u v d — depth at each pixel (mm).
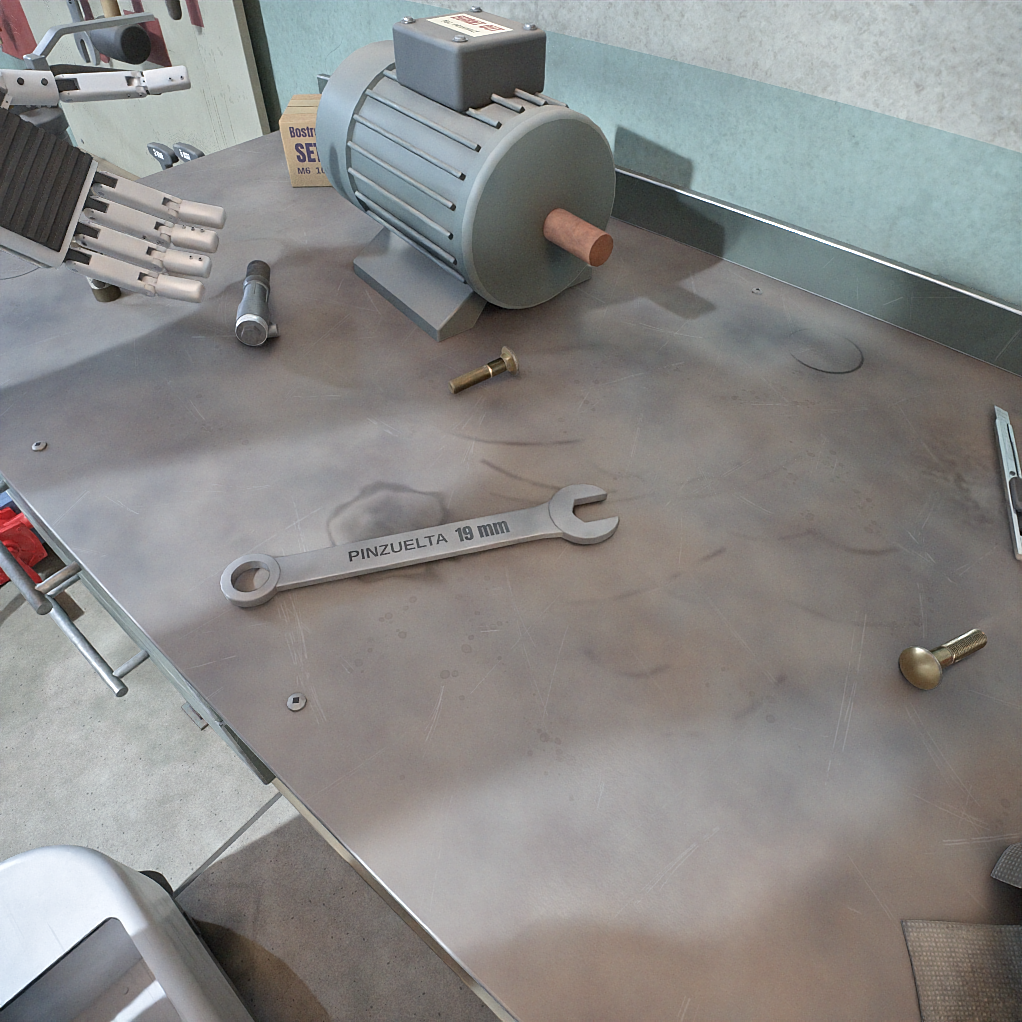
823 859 287
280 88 940
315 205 700
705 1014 249
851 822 298
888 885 280
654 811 300
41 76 406
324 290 587
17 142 393
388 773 310
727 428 475
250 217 681
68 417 471
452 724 326
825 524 417
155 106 1116
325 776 308
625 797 304
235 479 433
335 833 291
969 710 334
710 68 561
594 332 551
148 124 1168
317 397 489
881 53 477
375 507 419
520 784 308
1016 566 397
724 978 257
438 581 383
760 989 255
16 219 392
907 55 467
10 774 1167
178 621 361
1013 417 492
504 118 446
